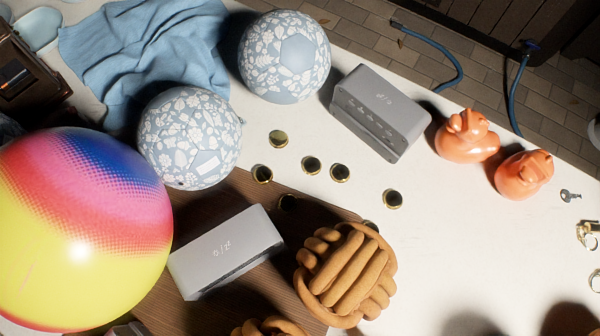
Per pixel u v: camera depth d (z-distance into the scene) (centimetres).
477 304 46.8
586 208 51.8
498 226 50.7
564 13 120.7
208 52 57.5
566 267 48.6
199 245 40.6
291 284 47.2
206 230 49.5
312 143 54.9
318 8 160.2
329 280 36.3
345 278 35.8
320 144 54.8
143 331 42.7
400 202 51.2
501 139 55.7
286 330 37.3
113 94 54.0
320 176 53.0
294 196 50.9
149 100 54.1
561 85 148.6
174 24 59.5
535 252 49.4
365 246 37.6
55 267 27.9
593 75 151.4
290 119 56.3
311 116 56.5
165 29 58.6
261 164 53.5
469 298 47.1
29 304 28.1
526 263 48.8
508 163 50.6
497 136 50.9
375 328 45.7
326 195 52.0
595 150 137.6
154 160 41.1
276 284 47.2
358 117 51.7
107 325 44.7
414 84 59.0
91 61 59.6
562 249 49.5
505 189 50.1
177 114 40.1
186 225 49.7
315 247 38.9
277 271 47.8
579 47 145.9
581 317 46.0
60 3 65.0
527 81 148.7
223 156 43.1
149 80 53.3
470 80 147.9
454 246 49.6
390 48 152.8
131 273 33.0
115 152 34.9
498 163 54.2
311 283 37.2
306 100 57.5
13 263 26.7
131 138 54.7
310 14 158.8
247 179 52.3
